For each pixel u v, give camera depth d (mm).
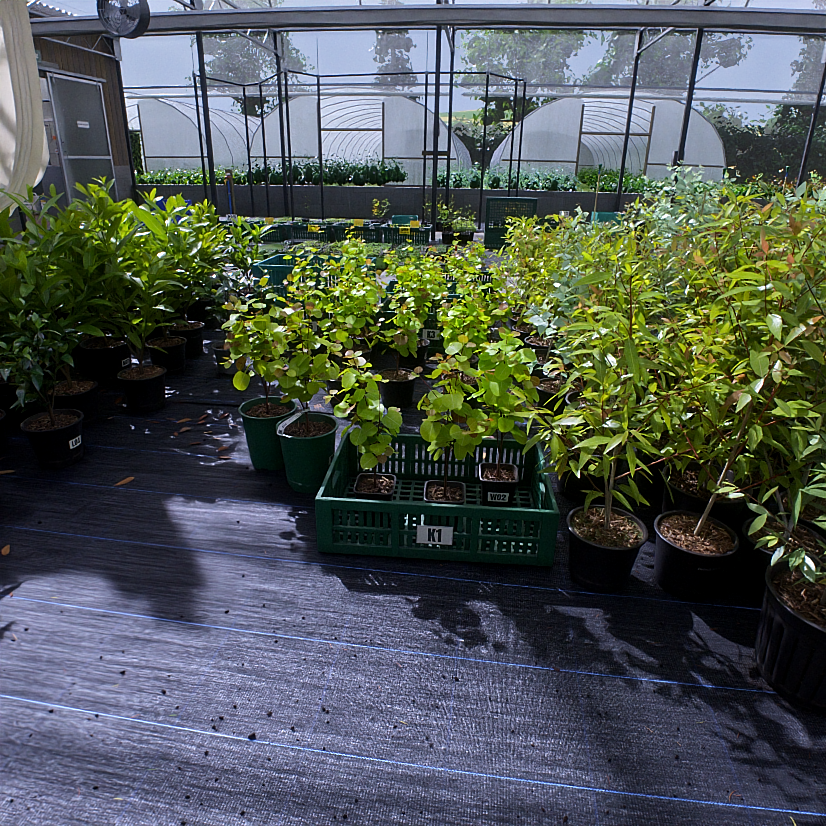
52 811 882
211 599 1344
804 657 1034
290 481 1792
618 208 10077
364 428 1469
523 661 1188
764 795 923
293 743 1009
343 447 1735
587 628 1276
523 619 1300
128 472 1885
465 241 7387
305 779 948
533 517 1410
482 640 1241
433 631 1263
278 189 10716
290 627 1268
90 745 992
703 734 1030
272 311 1748
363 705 1085
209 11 6614
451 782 947
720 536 1357
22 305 1737
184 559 1477
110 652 1188
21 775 935
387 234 7422
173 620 1279
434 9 6367
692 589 1341
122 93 10284
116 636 1230
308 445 1705
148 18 5586
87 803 897
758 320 1174
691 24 6138
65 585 1374
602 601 1356
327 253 5798
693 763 978
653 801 917
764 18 6017
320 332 3015
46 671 1137
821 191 2099
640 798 922
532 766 975
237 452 2026
